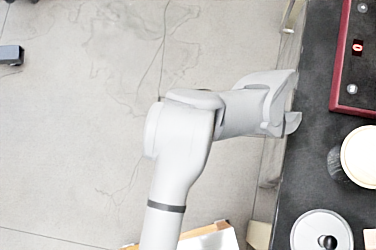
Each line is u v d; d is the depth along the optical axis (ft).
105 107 6.157
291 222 3.048
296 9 5.469
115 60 6.272
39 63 6.309
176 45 6.276
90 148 6.063
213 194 5.888
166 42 6.289
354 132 2.705
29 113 6.185
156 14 6.370
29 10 6.459
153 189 1.614
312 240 2.972
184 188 1.614
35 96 6.225
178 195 1.595
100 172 5.999
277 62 6.174
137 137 6.064
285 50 5.234
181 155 1.594
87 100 6.185
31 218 5.926
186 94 1.838
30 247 5.859
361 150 2.696
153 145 1.609
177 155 1.595
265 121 2.186
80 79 6.243
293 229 2.971
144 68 6.234
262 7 6.326
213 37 6.275
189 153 1.591
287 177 3.103
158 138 1.599
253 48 6.223
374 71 3.004
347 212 3.045
